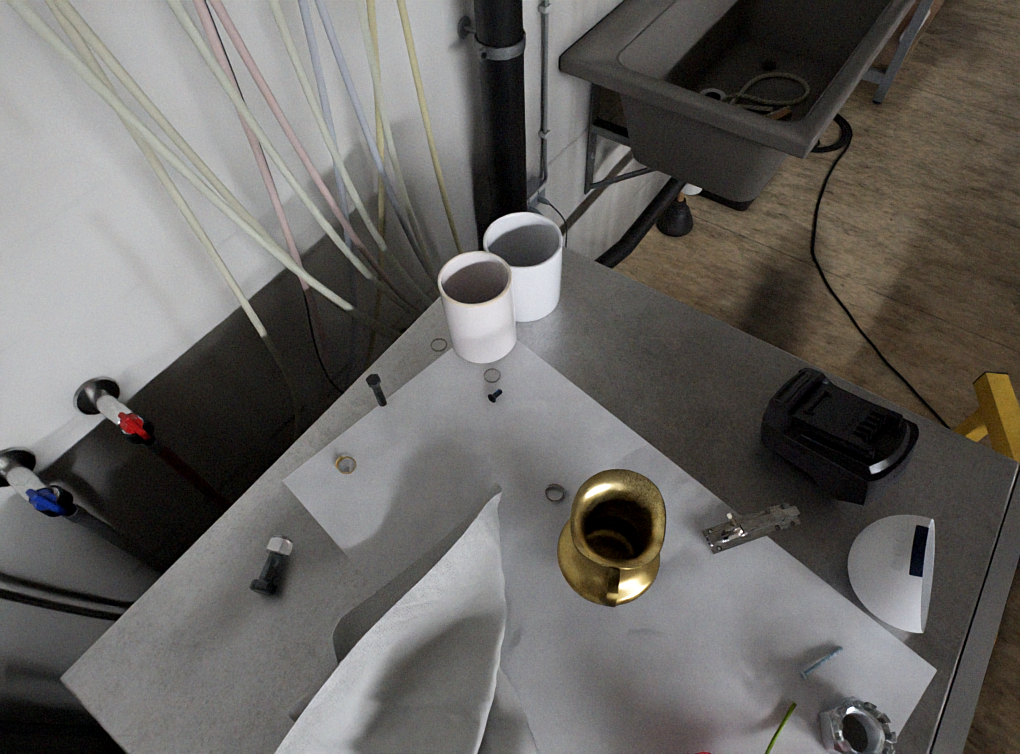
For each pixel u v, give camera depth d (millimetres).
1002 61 2749
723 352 714
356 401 695
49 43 451
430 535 607
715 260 2169
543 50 1203
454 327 669
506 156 1110
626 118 1357
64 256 660
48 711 970
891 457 562
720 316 2035
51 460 763
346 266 1043
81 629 943
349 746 509
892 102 2617
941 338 1957
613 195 1924
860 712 493
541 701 525
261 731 521
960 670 527
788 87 1570
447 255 1291
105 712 533
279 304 957
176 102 679
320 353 1099
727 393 684
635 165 1958
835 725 482
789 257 2165
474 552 570
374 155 835
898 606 498
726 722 512
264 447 1096
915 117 2558
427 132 900
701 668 535
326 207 940
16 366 674
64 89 587
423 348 732
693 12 1451
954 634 543
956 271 2103
